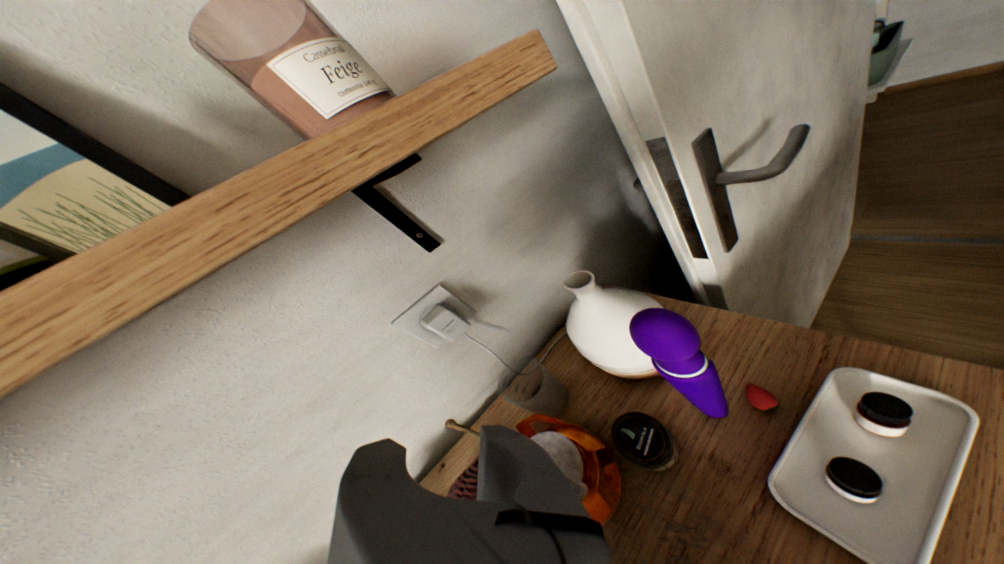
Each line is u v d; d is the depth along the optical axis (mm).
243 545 306
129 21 204
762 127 411
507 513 94
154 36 211
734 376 317
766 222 502
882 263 1043
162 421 252
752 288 528
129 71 208
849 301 995
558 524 89
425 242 349
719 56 307
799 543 212
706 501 251
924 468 210
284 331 291
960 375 240
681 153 300
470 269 400
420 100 136
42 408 214
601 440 317
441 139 344
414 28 306
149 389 244
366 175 129
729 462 264
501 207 410
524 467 121
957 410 222
